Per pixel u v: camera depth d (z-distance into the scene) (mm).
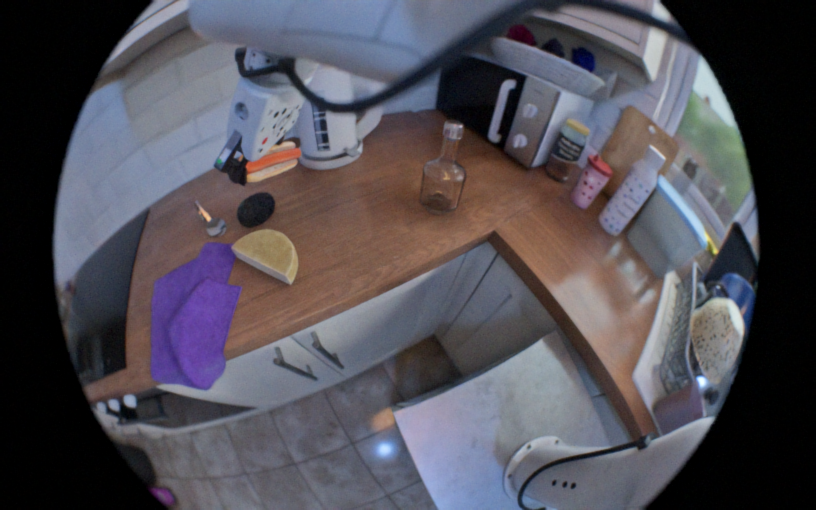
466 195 499
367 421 909
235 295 317
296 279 350
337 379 827
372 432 876
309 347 452
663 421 145
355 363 751
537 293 393
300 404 918
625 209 405
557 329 390
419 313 689
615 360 276
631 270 404
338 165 532
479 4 52
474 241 433
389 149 598
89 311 178
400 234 419
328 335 453
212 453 606
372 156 572
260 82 147
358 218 437
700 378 130
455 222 446
